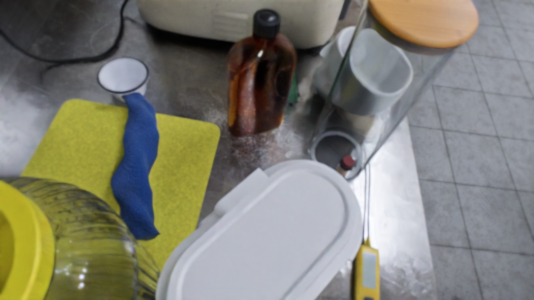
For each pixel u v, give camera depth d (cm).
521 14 225.2
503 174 157.0
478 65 194.2
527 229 143.9
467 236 138.9
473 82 186.5
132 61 54.5
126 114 52.9
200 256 20.4
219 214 22.3
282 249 21.2
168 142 51.2
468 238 138.5
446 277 129.2
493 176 155.8
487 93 183.3
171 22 58.6
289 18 56.1
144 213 41.8
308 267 20.8
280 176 23.5
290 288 20.0
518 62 199.7
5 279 18.6
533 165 161.8
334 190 23.7
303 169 24.1
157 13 57.6
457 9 29.8
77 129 50.5
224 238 21.1
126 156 45.1
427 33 27.6
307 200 23.1
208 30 59.3
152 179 47.9
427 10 29.2
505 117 175.8
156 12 57.5
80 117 51.6
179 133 52.2
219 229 21.1
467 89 183.1
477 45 203.4
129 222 41.7
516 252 137.9
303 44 61.4
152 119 48.8
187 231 44.8
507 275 132.5
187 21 58.0
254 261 20.6
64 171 46.9
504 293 128.8
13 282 16.5
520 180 156.5
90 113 52.2
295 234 21.8
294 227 22.0
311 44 61.9
